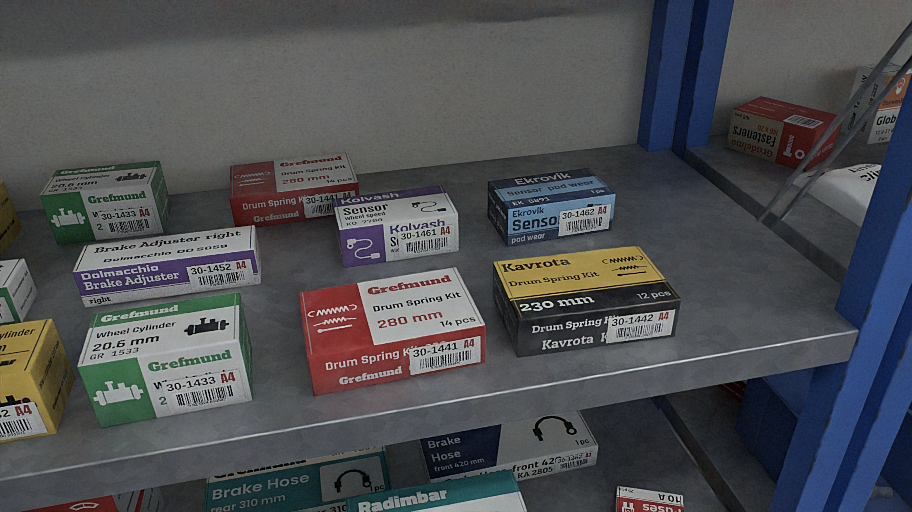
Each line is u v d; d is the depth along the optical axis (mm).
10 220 756
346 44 813
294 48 802
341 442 530
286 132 850
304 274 691
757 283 663
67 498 498
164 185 797
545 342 572
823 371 651
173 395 515
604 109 932
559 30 862
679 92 900
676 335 598
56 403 518
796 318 615
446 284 599
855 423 664
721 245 724
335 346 530
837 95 1005
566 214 727
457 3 818
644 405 1089
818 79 984
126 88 783
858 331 600
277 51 799
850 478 714
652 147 933
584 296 580
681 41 864
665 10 842
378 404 532
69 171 767
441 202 720
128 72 775
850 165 887
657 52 874
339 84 835
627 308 569
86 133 798
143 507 858
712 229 753
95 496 503
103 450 497
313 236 755
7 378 479
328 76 827
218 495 906
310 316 563
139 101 793
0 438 501
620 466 986
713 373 585
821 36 949
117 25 749
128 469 497
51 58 751
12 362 489
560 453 958
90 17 739
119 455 493
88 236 751
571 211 727
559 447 966
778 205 798
